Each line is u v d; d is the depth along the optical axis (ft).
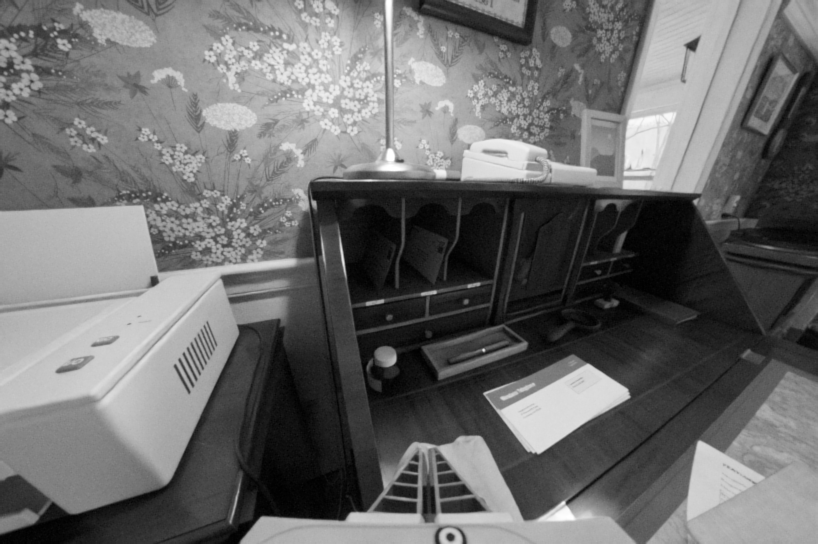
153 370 0.725
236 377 1.179
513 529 0.173
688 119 3.702
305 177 1.579
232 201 1.466
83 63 1.011
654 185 4.296
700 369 1.213
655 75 7.597
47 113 1.023
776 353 1.314
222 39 1.168
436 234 1.461
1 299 0.971
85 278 1.079
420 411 1.025
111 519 0.625
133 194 1.260
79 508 0.609
